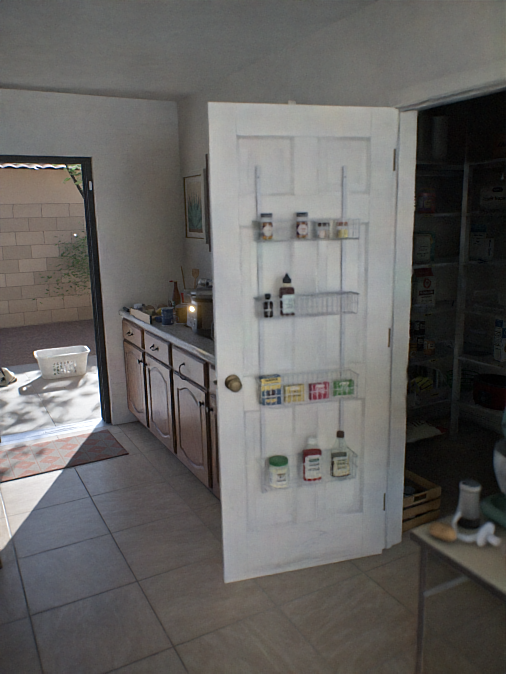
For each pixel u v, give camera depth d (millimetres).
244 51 3002
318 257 2341
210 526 3002
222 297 2255
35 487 3481
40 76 3434
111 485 3485
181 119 4248
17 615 2359
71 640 2212
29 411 4860
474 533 1550
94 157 4074
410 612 2326
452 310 3855
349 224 2346
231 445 2391
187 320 3387
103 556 2756
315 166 2251
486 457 3763
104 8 2341
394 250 2469
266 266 2281
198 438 3188
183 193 4315
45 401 5117
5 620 2331
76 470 3703
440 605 2363
